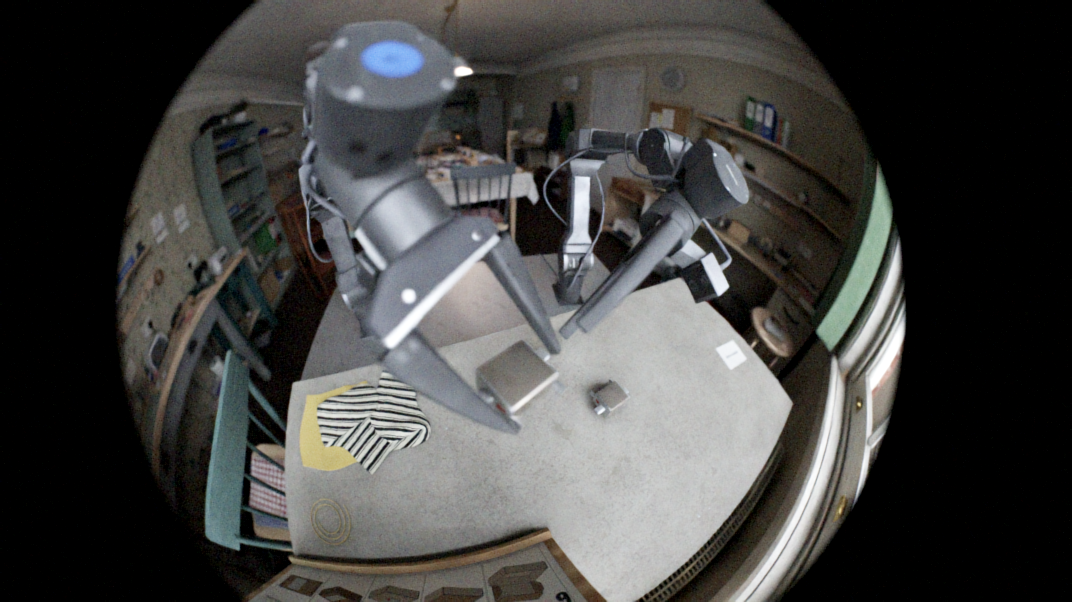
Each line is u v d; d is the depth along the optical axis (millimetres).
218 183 715
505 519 273
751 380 409
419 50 58
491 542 244
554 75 2883
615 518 260
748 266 1405
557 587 132
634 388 437
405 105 58
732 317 1424
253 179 1335
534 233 2628
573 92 2711
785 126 530
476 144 5438
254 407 953
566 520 268
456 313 649
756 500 223
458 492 302
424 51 59
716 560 170
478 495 300
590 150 382
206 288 685
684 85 1253
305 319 1605
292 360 1295
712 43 662
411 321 128
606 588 170
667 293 664
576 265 600
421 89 61
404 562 202
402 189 109
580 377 462
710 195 161
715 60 779
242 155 1084
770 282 1211
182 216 451
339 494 263
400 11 940
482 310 658
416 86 59
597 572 195
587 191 523
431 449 352
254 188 1399
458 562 202
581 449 355
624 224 2364
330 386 419
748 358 461
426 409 407
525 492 305
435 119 5041
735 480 249
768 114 596
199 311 521
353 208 107
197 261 714
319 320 1604
